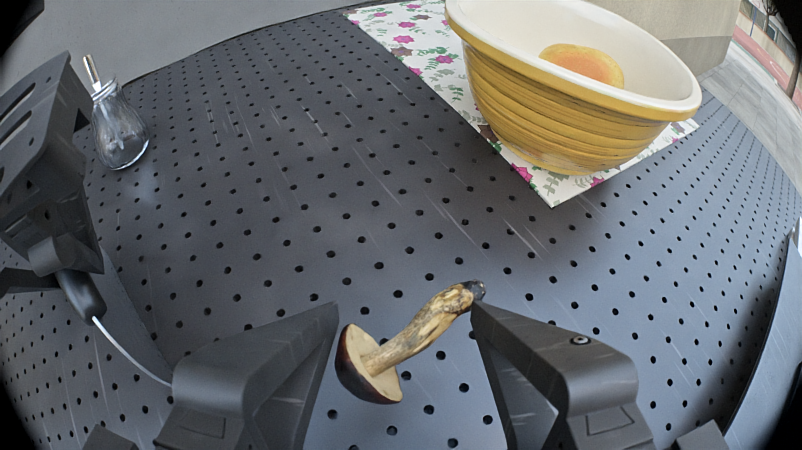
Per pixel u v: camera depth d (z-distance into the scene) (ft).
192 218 0.906
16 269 0.304
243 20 1.663
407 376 0.714
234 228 0.889
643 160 1.114
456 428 0.609
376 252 0.857
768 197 1.057
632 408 0.202
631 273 0.823
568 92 0.656
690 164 1.129
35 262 0.258
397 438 0.597
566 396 0.211
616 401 0.207
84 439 0.468
